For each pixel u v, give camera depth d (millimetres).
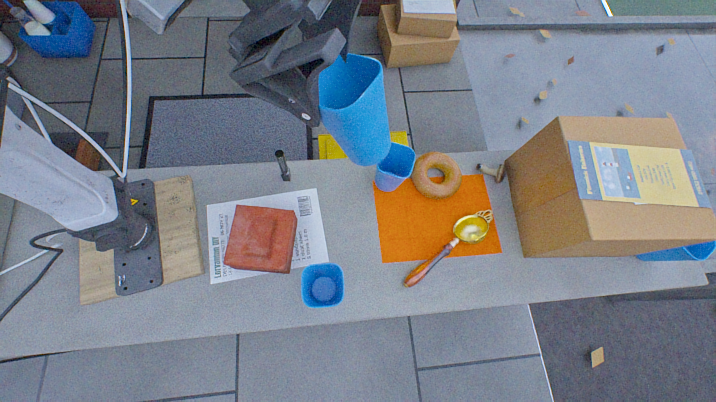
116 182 434
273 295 550
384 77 1471
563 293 589
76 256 548
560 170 508
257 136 1308
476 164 667
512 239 617
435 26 1339
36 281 524
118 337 511
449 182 611
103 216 396
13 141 268
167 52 1429
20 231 555
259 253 517
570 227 487
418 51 1421
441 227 614
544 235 546
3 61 1318
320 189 623
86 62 1380
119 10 363
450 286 578
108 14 1455
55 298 524
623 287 601
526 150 597
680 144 513
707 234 462
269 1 193
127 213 430
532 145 579
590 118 518
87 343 505
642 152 501
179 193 581
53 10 1362
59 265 541
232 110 1341
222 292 546
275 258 508
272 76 237
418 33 1375
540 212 557
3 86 260
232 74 231
